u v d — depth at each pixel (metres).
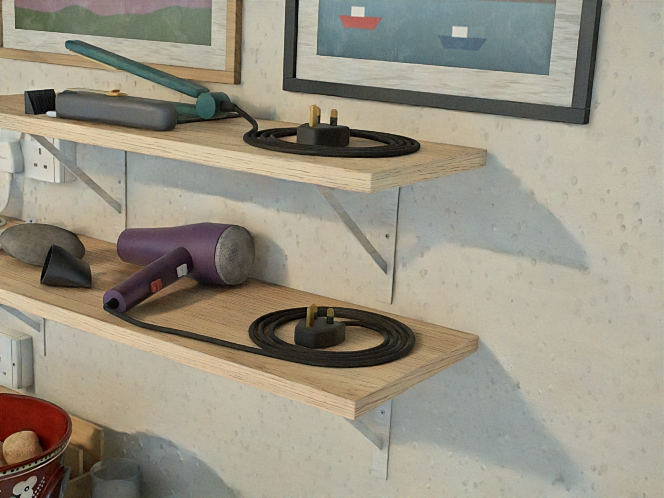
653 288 1.004
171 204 1.380
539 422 1.106
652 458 1.037
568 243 1.049
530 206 1.067
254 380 0.992
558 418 1.092
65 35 1.435
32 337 1.618
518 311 1.097
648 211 0.993
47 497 1.205
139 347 1.083
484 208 1.099
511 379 1.117
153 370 1.462
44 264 1.254
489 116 1.076
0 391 1.622
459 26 1.070
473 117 1.087
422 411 1.195
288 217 1.263
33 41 1.478
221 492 1.423
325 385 0.958
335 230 1.223
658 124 0.972
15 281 1.245
